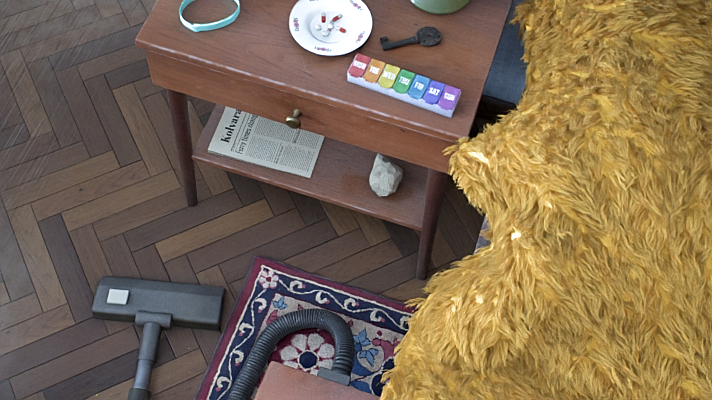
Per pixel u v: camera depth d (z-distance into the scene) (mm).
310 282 2087
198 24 1663
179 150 1979
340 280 2098
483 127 2304
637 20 1466
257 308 2053
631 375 1459
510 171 1411
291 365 1994
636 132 1372
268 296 2068
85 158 2226
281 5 1711
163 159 2232
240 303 2058
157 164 2225
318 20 1689
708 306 1376
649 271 1389
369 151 2023
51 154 2229
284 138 2026
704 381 1438
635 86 1391
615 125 1378
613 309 1402
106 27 2413
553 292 1414
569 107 1408
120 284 2038
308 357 2004
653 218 1371
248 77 1644
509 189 1440
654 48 1431
